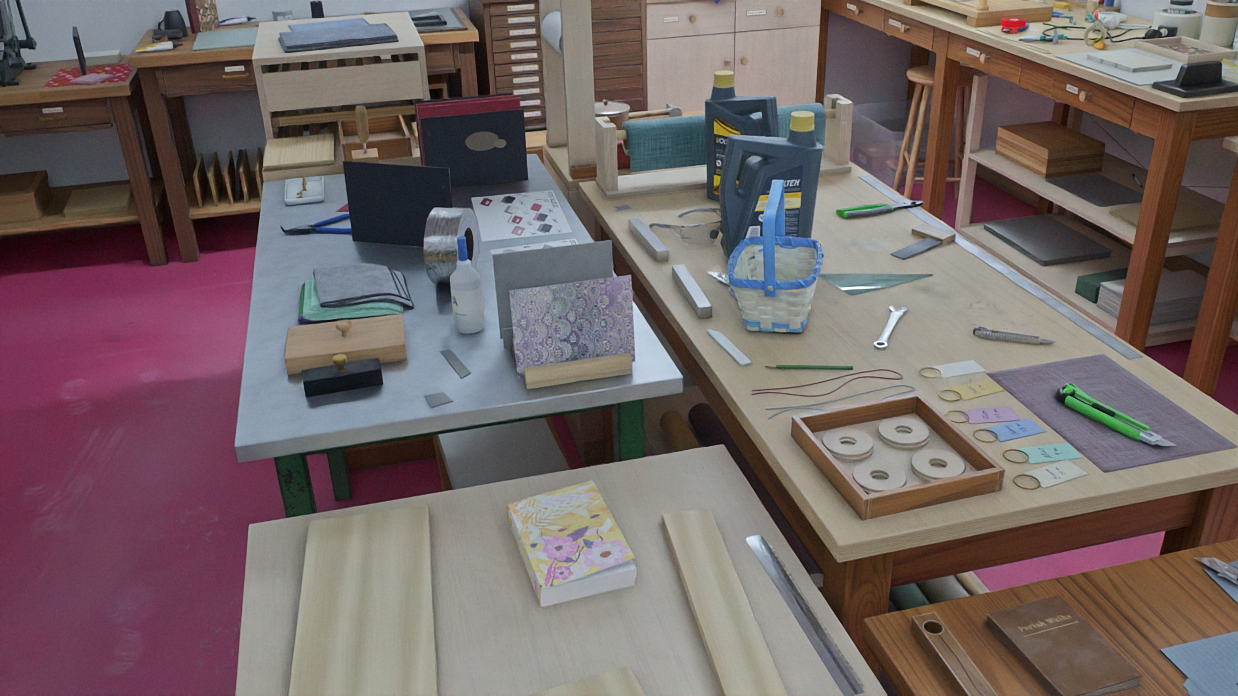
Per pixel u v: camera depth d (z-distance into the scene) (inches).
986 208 189.16
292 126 120.22
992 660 50.62
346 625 52.93
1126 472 57.91
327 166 104.31
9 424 131.41
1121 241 168.28
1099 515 60.04
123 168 189.53
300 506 66.82
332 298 74.81
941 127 168.07
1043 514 55.82
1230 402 128.35
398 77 112.57
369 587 55.45
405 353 69.00
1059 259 158.34
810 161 81.67
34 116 160.52
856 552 53.54
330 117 113.20
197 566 105.86
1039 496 56.18
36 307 162.23
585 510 59.50
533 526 58.87
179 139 186.22
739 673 49.35
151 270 174.02
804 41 197.86
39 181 174.76
